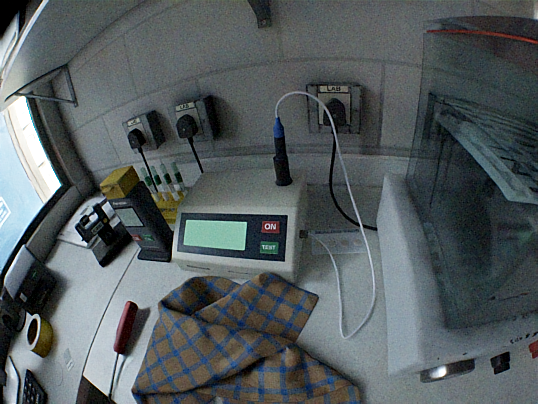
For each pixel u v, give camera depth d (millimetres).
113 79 377
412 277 217
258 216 354
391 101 400
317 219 470
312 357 265
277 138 335
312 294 344
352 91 363
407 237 256
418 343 168
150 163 584
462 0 189
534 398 122
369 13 274
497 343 141
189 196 399
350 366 259
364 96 404
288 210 350
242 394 228
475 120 128
